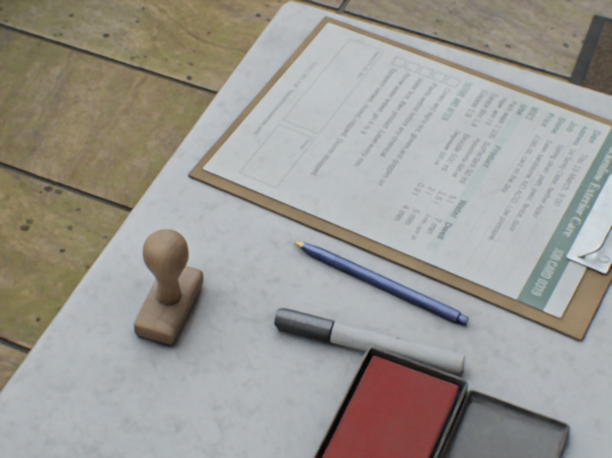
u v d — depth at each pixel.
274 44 1.118
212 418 0.854
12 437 0.838
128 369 0.879
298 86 1.075
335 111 1.056
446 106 1.065
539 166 1.021
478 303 0.929
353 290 0.933
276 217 0.979
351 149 1.026
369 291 0.933
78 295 0.921
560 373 0.889
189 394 0.867
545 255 0.957
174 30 2.302
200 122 1.050
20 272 1.907
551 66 2.271
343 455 0.822
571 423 0.861
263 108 1.055
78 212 1.994
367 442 0.829
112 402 0.860
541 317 0.918
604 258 0.953
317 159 1.017
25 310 1.860
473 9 2.373
